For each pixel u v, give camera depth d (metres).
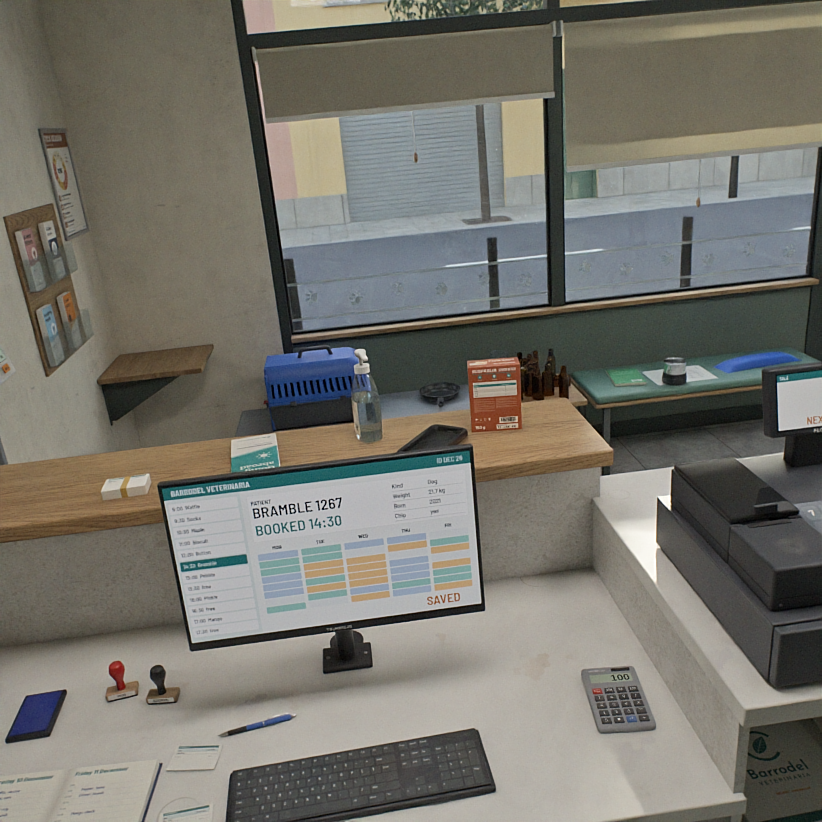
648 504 1.662
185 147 3.452
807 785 1.388
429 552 1.353
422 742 1.294
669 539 1.436
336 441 1.682
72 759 1.355
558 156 3.665
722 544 1.248
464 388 3.841
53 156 3.132
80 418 3.101
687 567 1.369
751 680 1.143
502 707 1.382
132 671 1.566
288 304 3.794
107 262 3.589
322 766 1.265
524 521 1.715
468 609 1.392
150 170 3.470
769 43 3.525
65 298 2.984
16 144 2.785
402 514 1.329
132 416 3.826
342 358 3.478
